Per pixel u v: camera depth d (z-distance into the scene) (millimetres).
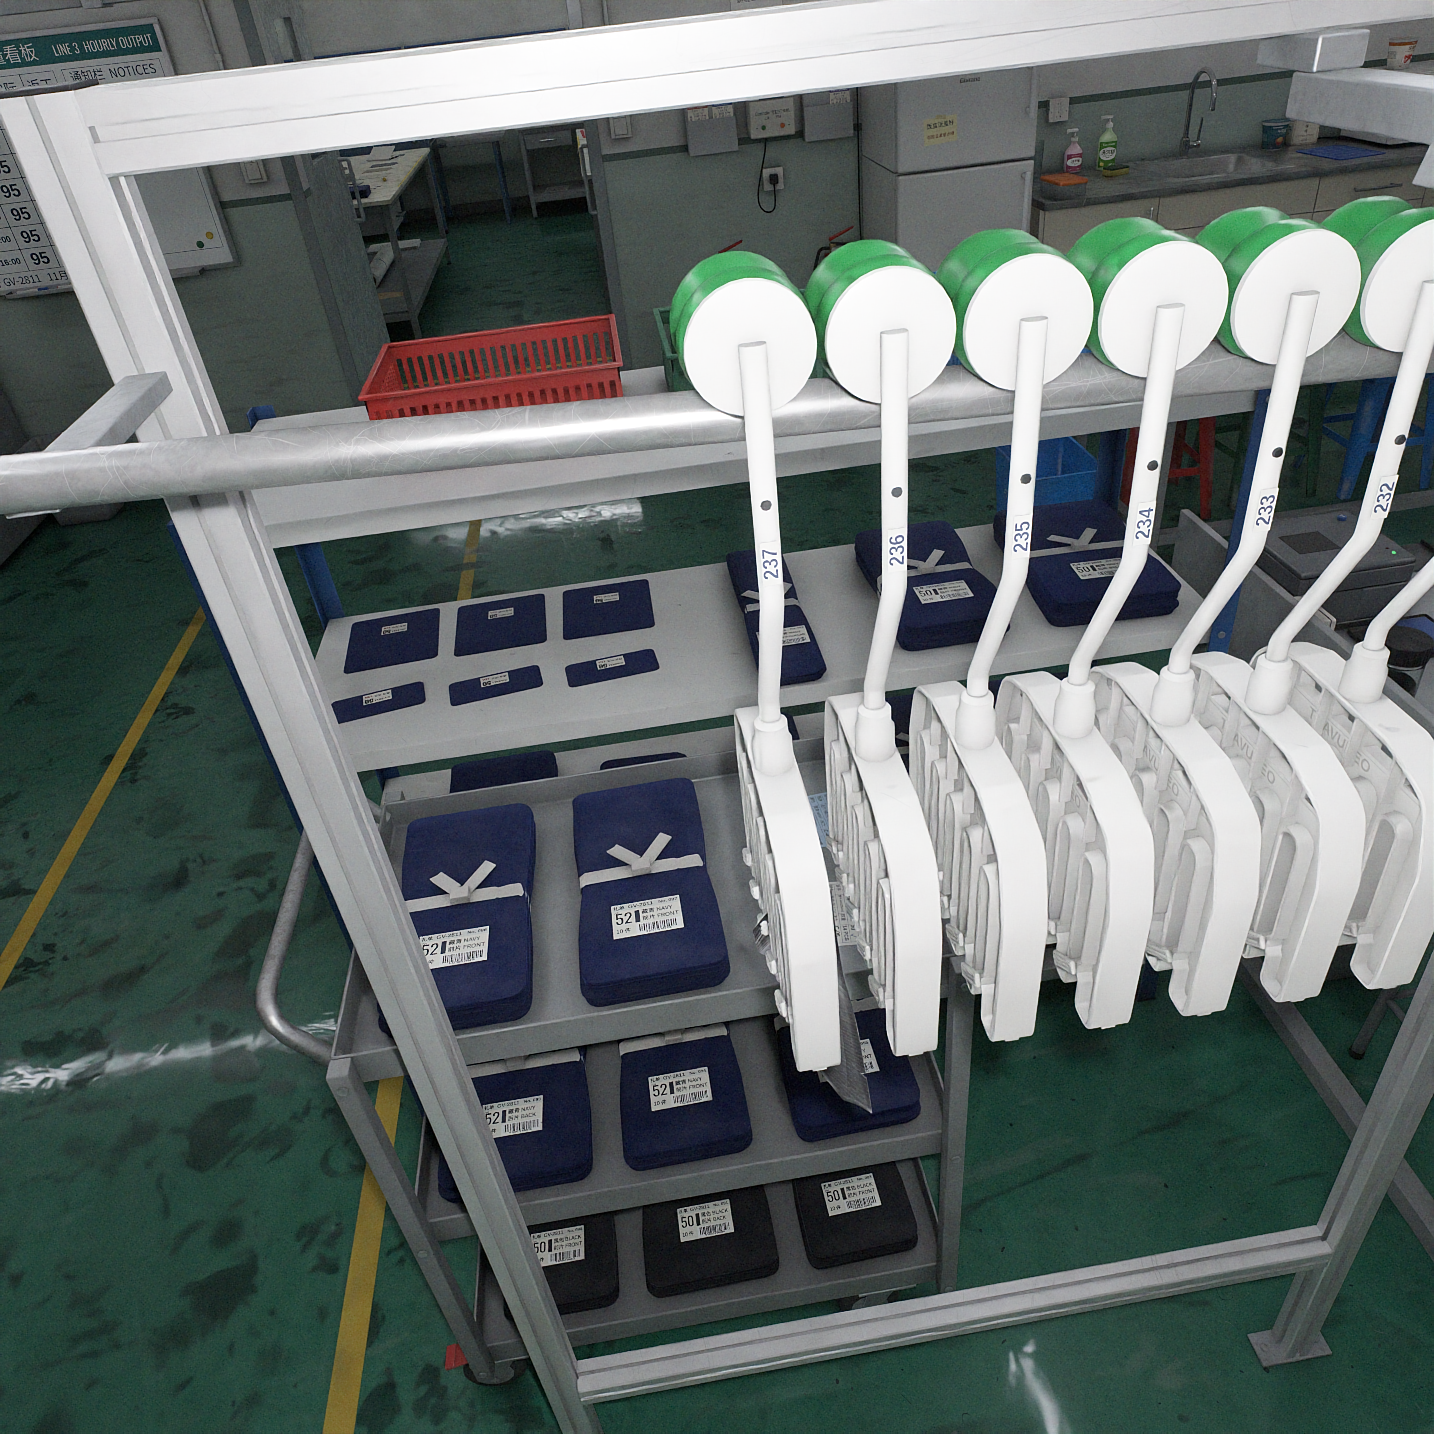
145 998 2442
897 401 453
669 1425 1627
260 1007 1156
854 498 4296
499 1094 1521
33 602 4215
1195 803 604
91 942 2609
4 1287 1906
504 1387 1693
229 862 2807
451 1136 1048
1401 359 503
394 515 1398
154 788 3111
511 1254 1180
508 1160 1428
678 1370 1393
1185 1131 1940
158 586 4228
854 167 4668
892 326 442
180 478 460
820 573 1927
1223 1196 1836
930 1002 607
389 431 465
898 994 599
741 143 4557
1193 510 3936
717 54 572
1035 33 576
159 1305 1853
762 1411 1631
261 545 707
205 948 2555
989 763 607
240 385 4848
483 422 468
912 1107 1461
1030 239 471
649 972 1229
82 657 3805
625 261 4763
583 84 571
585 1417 1425
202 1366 1762
